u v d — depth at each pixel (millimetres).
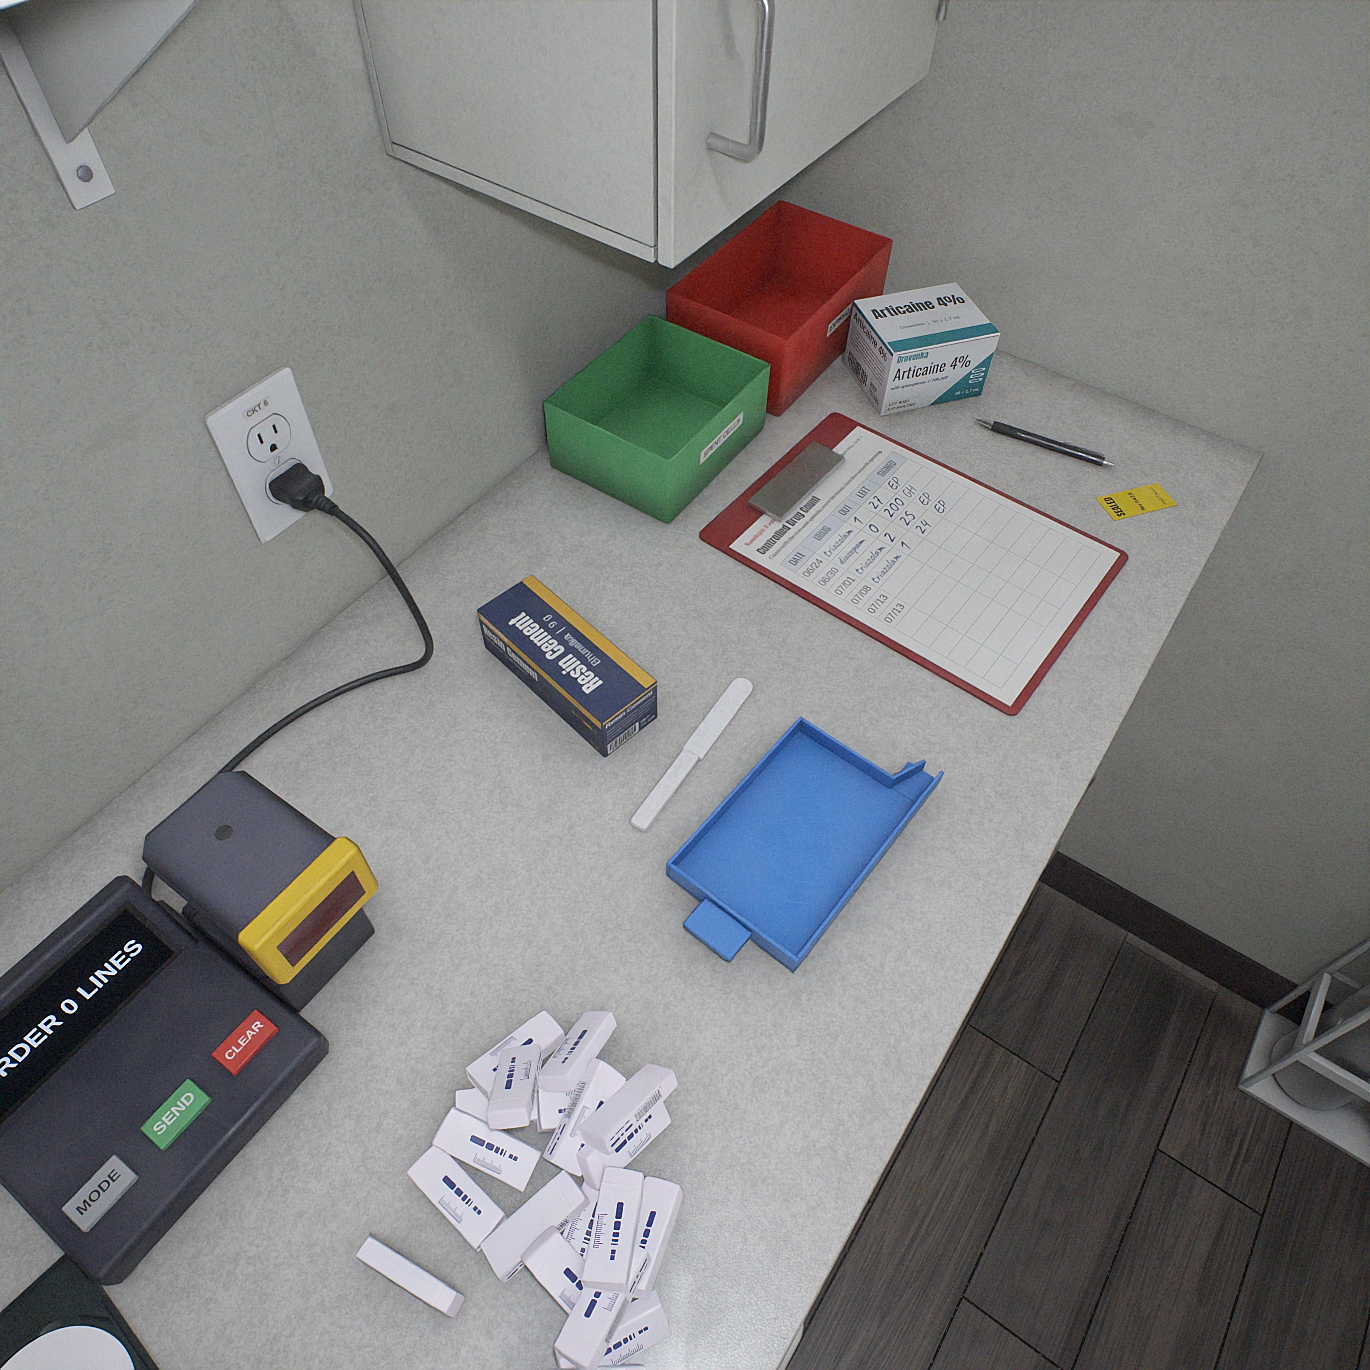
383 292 713
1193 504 939
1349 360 889
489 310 815
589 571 870
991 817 732
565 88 536
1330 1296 1334
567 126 552
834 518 911
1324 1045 1369
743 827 711
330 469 752
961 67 915
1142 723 1323
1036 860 712
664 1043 630
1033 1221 1380
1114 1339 1299
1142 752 1358
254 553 729
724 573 872
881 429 994
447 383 815
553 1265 524
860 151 1025
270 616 774
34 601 601
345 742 759
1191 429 1005
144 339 580
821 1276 555
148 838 524
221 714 772
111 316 557
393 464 807
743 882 685
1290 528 1024
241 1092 578
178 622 701
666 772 744
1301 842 1298
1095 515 927
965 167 974
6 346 519
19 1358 522
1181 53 811
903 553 886
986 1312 1314
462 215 740
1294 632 1101
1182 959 1601
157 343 588
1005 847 718
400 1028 632
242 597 740
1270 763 1242
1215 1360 1288
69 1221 537
